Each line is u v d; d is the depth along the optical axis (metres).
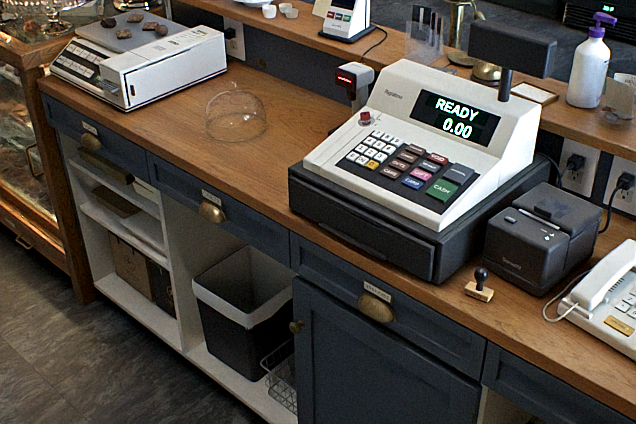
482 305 1.436
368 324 1.657
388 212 1.503
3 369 2.588
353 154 1.606
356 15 2.011
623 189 1.593
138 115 2.099
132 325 2.754
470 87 1.632
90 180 2.580
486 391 1.508
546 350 1.337
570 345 1.346
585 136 1.606
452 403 1.567
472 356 1.461
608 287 1.368
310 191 1.607
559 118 1.658
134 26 2.337
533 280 1.433
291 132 2.003
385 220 1.566
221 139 1.980
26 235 2.934
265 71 2.307
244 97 2.178
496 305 1.435
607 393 1.265
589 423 1.334
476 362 1.461
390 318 1.575
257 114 2.091
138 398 2.471
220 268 2.383
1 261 3.078
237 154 1.915
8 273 3.014
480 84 1.644
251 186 1.792
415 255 1.463
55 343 2.686
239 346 2.293
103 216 2.531
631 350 1.305
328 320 1.772
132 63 2.073
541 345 1.347
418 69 1.713
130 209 2.471
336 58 2.071
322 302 1.743
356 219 1.541
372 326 1.652
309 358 1.891
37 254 3.111
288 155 1.906
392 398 1.726
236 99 2.169
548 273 1.417
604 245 1.580
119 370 2.574
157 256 2.348
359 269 1.592
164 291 2.568
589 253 1.522
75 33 2.391
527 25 5.058
